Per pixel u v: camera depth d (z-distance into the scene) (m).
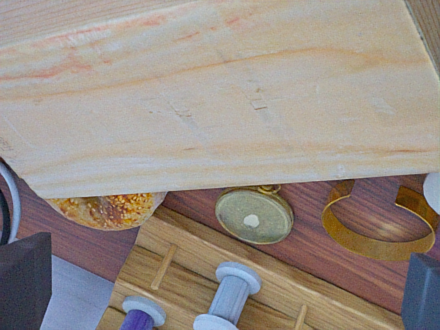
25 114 0.329
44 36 0.290
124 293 0.537
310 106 0.265
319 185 0.445
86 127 0.320
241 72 0.264
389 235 0.457
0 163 0.549
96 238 0.585
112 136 0.319
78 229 0.585
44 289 0.115
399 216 0.441
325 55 0.245
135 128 0.309
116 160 0.332
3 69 0.309
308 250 0.498
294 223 0.481
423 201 0.419
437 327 0.106
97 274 0.630
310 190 0.452
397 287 0.493
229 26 0.250
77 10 0.290
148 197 0.471
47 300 0.117
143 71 0.281
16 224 0.554
